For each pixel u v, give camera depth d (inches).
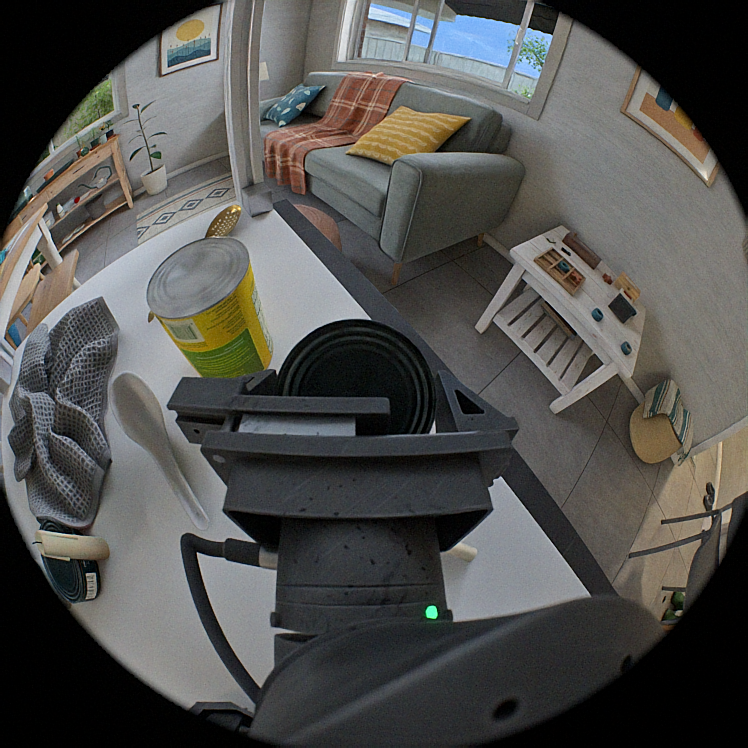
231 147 10.81
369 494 2.93
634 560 27.77
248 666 4.03
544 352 40.16
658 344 37.63
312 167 45.62
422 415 5.98
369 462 3.26
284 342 9.77
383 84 41.40
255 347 7.82
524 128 37.51
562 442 39.34
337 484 3.01
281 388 5.34
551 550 7.07
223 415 3.81
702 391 29.43
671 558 26.11
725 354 22.07
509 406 41.42
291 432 3.46
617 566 27.65
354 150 43.25
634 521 32.17
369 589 2.17
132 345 8.68
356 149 42.80
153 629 3.69
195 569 2.81
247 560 3.14
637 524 31.79
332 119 55.07
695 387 31.10
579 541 7.32
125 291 9.94
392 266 53.19
